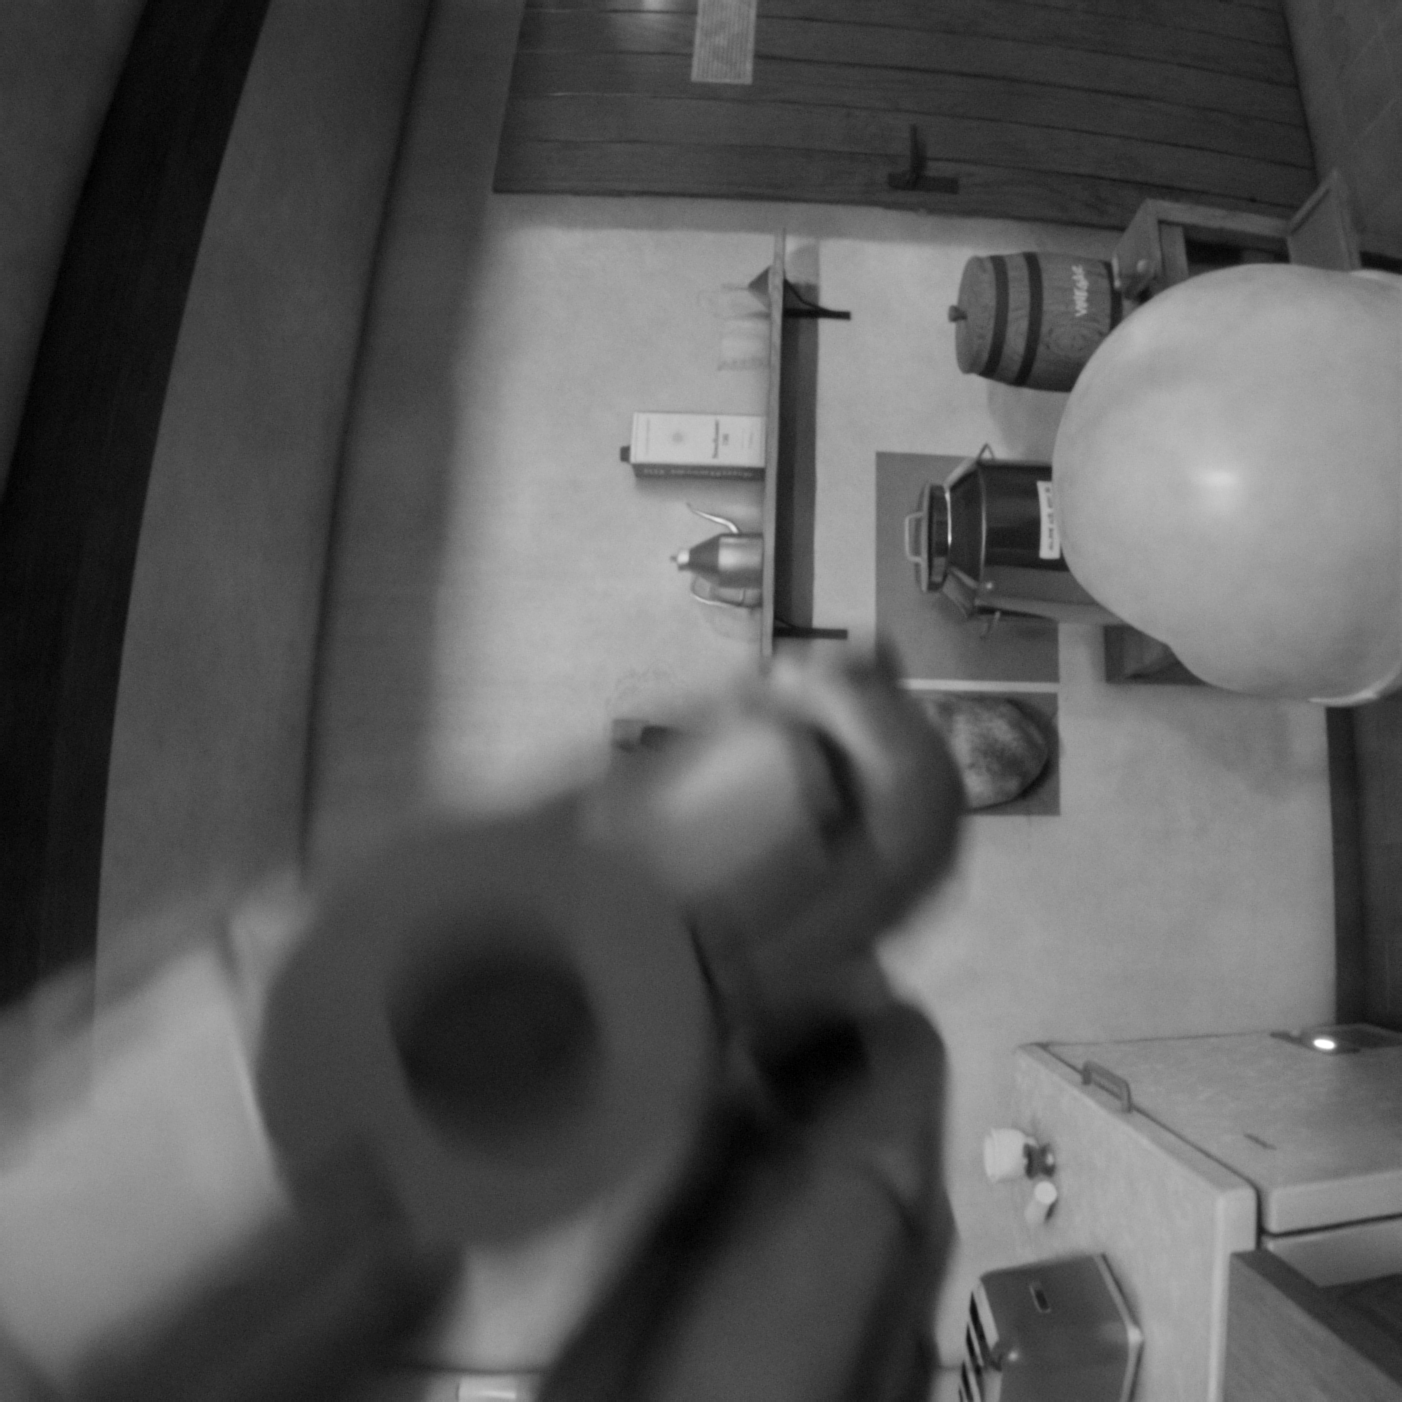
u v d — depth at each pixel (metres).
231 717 1.557
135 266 1.035
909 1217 0.050
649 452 1.926
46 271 1.005
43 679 0.944
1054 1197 1.526
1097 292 1.757
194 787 1.436
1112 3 2.216
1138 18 2.216
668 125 2.030
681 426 1.938
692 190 2.010
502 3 2.227
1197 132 2.173
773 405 1.889
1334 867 2.051
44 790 0.925
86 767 0.996
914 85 2.110
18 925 0.897
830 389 2.122
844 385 2.127
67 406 0.997
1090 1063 1.496
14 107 0.901
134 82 1.077
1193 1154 1.128
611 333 2.095
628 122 2.022
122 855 1.235
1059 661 2.068
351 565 1.950
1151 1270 1.139
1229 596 0.845
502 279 2.092
